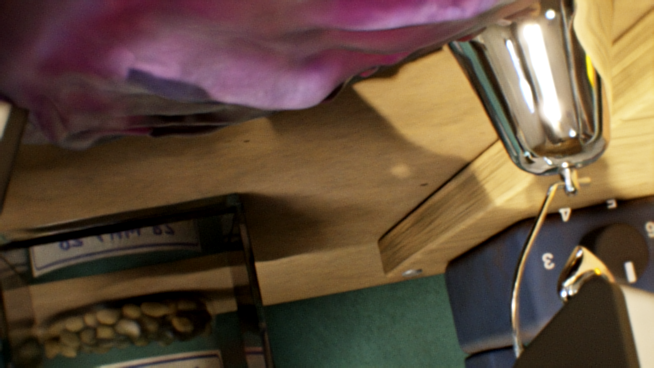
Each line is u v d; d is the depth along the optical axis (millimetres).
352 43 140
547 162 197
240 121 164
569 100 193
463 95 260
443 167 341
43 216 295
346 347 654
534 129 195
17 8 128
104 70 132
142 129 163
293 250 449
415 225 403
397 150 304
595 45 196
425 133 291
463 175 344
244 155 274
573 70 193
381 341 659
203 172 283
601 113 196
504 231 377
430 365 660
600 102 196
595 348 105
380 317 662
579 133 194
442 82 245
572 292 194
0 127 88
